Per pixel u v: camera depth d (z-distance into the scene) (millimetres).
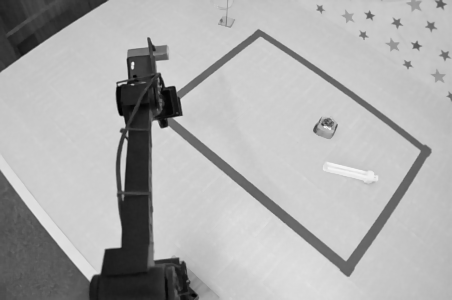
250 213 973
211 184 1012
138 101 590
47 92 1161
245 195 997
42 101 1143
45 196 984
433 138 1097
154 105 639
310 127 1107
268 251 923
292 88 1179
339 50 1271
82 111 1124
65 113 1120
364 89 1186
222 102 1146
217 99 1152
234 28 1310
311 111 1136
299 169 1037
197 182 1014
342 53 1264
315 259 913
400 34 1145
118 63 1221
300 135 1092
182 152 1059
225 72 1206
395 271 893
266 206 982
